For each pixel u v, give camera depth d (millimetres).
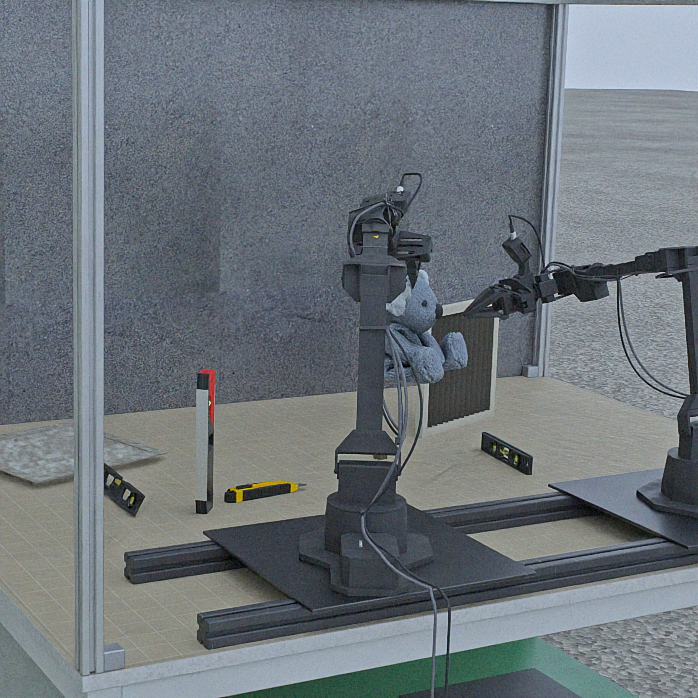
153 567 2408
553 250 3864
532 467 3105
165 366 3450
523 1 3683
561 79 3779
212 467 2759
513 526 2724
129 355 3404
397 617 2293
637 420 3511
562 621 2447
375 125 3589
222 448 3170
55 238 3272
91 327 1972
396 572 2239
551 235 3858
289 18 3434
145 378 3432
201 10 3332
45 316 3294
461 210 3747
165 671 2110
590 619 2475
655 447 3286
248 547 2436
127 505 2741
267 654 2184
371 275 2411
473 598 2356
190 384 3488
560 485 2823
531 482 3001
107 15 3235
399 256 2802
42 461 2981
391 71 3582
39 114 3205
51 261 3278
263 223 3499
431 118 3658
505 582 2381
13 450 3060
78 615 2053
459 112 3691
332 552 2397
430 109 3652
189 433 3276
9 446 3087
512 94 3754
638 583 2496
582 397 3715
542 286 2991
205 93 3372
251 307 3525
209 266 3455
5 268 3233
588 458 3184
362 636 2256
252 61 3411
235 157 3435
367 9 3522
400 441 2322
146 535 2621
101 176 1933
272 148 3474
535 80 3778
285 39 3439
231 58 3386
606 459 3181
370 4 3524
